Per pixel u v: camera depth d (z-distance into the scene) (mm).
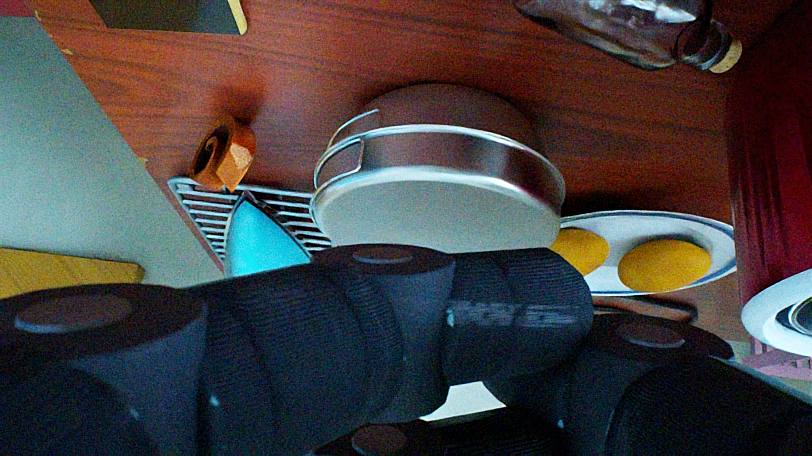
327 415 60
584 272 446
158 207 793
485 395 720
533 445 90
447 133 265
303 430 58
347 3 256
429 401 76
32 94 853
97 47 305
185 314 51
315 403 58
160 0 253
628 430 74
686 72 274
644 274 450
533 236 310
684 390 71
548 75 288
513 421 94
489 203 277
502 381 102
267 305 59
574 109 312
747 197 234
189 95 339
